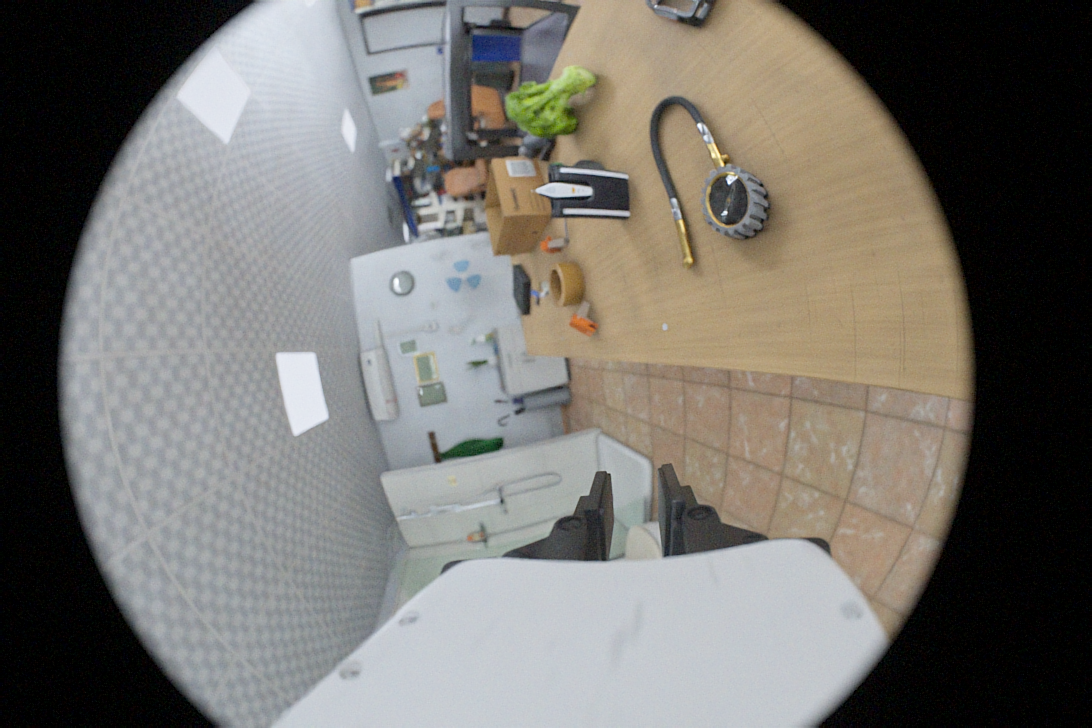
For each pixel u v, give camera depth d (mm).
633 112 245
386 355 3016
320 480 1575
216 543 518
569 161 463
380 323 2980
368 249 3601
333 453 1879
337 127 1963
